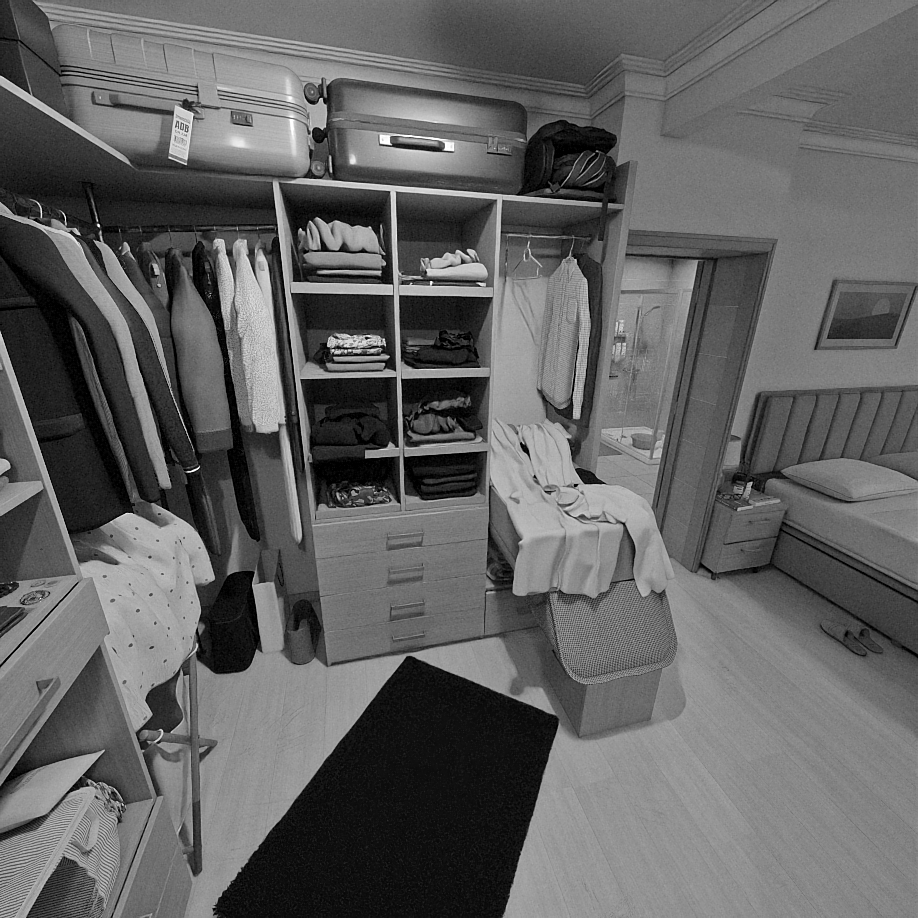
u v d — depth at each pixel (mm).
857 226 2795
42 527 899
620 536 1756
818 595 2859
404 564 2123
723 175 2161
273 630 2286
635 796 1674
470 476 2097
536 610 1937
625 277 5614
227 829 1546
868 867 1475
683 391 3011
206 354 1576
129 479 1298
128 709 1175
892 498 2843
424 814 1588
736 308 2575
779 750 1857
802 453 3231
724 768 1781
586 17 1544
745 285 2504
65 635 872
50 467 1097
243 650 2164
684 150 2071
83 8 1546
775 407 3004
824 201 2674
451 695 2062
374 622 2194
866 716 2019
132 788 1173
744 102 1673
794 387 3119
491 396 1961
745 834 1560
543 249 2346
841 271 2882
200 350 1565
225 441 1629
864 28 1228
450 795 1646
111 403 1108
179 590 1563
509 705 2015
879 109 2217
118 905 1004
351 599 2115
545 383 2465
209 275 1598
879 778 1754
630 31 1619
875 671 2270
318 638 2420
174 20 1604
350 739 1859
